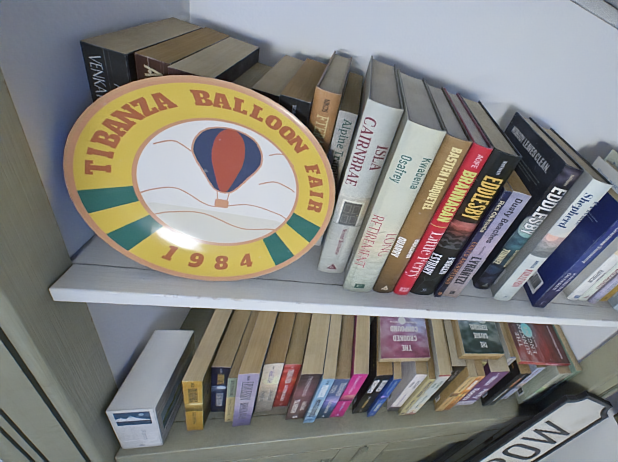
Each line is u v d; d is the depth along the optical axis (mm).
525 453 802
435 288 428
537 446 793
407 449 876
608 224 407
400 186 298
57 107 242
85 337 338
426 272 399
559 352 755
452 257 389
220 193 311
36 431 352
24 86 213
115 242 286
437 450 953
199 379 440
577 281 543
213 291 321
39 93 225
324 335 559
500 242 444
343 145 336
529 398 802
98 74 250
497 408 786
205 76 267
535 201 393
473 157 293
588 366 726
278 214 336
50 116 238
